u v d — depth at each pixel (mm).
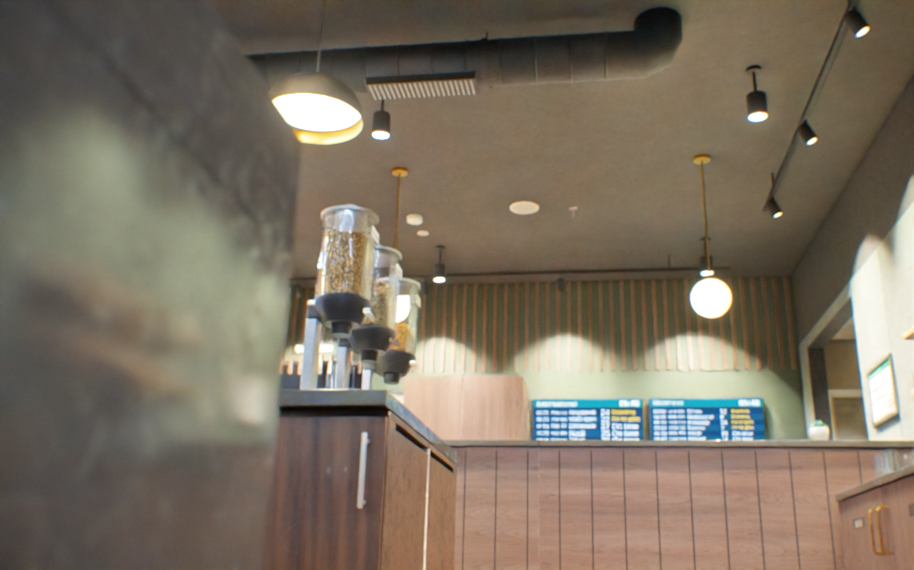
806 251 6764
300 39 4266
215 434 683
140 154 581
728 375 7115
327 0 3974
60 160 494
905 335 3952
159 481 595
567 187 5778
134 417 565
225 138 715
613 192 5835
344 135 3117
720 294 4939
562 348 7382
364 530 1986
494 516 4101
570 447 4155
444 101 4783
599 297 7461
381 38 4242
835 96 4643
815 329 6543
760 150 5231
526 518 4077
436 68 4055
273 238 816
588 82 4570
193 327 651
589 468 4111
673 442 4081
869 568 3405
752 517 3941
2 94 446
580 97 4712
